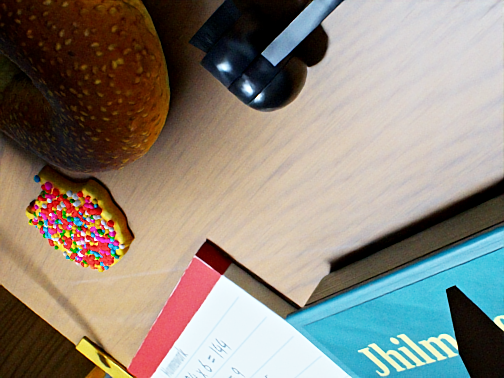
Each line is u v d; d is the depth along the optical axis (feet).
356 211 0.976
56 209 1.271
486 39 0.730
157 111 0.934
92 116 0.901
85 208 1.220
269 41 0.801
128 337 1.531
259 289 1.174
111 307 1.477
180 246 1.217
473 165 0.841
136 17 0.878
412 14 0.749
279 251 1.105
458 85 0.780
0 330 2.625
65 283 1.505
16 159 1.279
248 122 0.958
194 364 1.409
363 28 0.787
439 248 0.854
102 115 0.901
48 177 1.235
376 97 0.840
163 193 1.142
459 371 0.954
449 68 0.772
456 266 0.833
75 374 2.672
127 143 0.942
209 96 0.959
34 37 0.854
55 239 1.339
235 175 1.038
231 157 1.017
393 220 0.956
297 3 0.804
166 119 1.026
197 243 1.189
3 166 1.316
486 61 0.746
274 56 0.791
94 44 0.855
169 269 1.279
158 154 1.085
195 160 1.056
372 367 1.036
